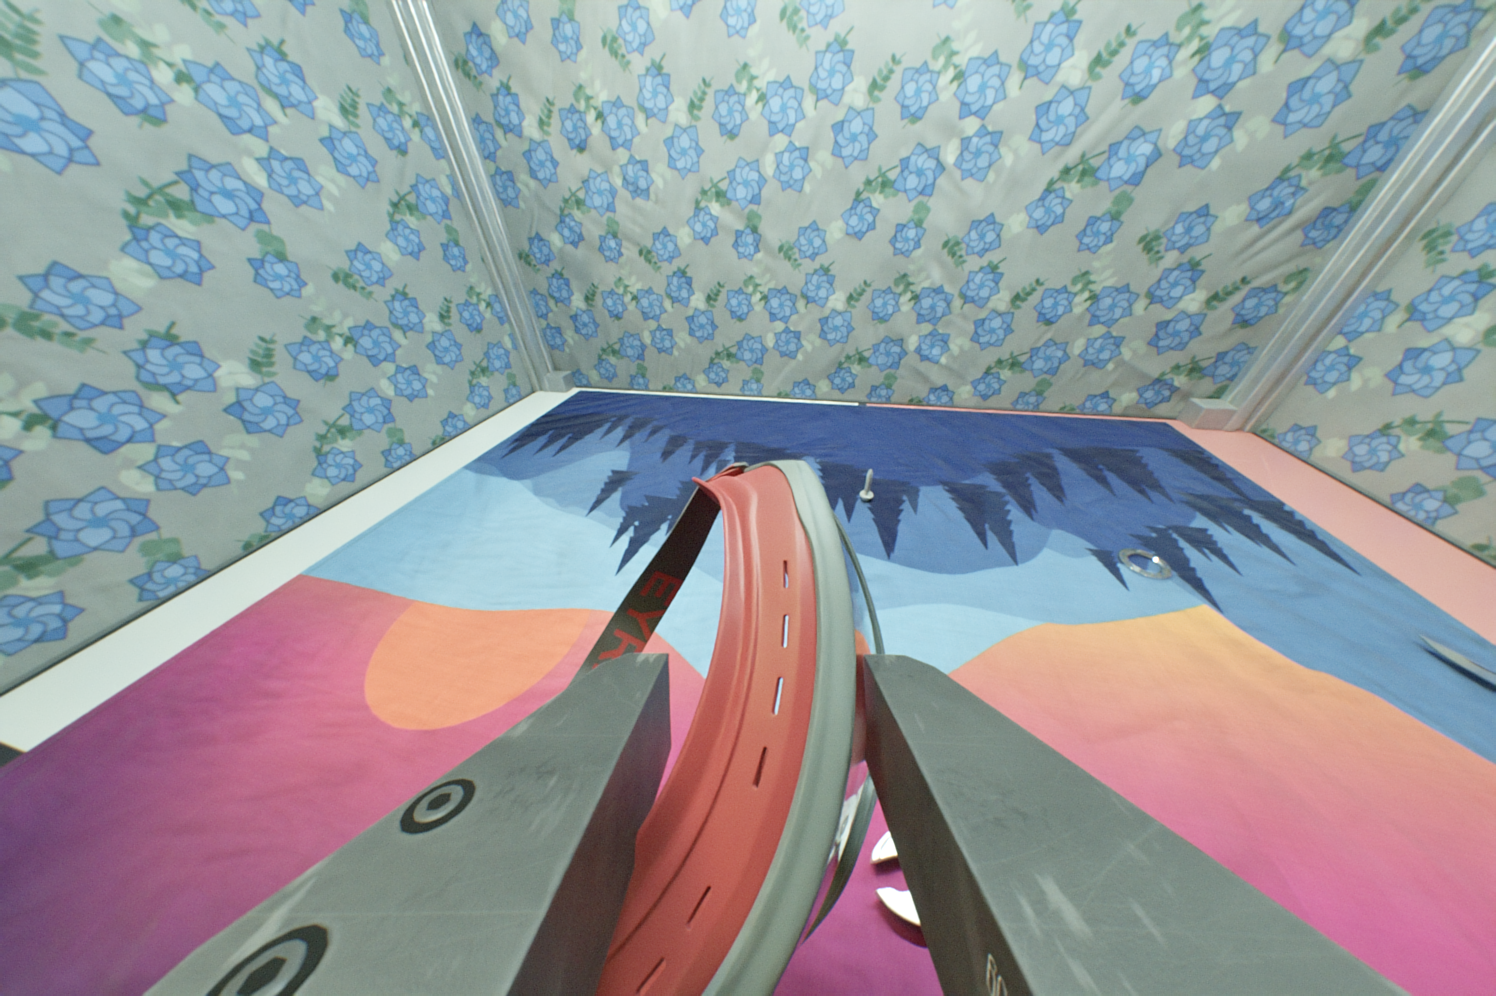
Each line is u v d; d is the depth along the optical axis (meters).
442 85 0.546
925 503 0.458
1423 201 0.411
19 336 0.300
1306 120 0.418
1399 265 0.434
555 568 0.394
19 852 0.224
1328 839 0.208
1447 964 0.173
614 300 0.704
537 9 0.503
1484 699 0.262
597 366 0.792
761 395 0.748
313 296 0.464
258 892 0.207
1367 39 0.381
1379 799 0.221
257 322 0.422
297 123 0.437
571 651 0.317
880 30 0.448
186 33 0.360
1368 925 0.183
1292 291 0.497
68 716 0.289
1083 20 0.413
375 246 0.520
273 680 0.306
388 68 0.514
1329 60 0.393
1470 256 0.385
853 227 0.562
